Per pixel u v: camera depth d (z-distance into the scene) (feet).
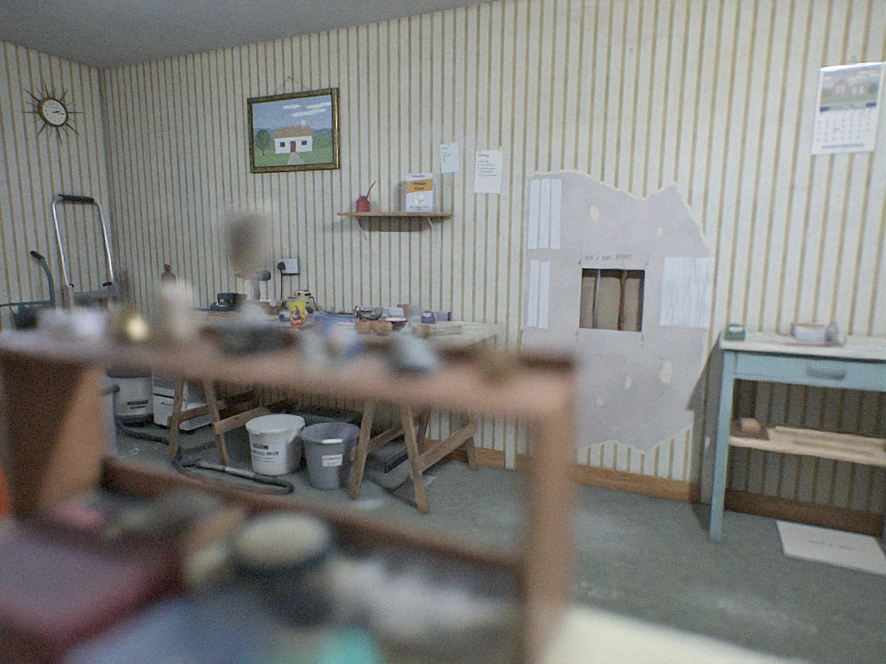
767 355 7.490
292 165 11.604
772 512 8.792
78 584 2.012
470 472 10.423
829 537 8.166
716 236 8.653
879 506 8.255
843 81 7.776
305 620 1.086
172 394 12.257
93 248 13.737
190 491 3.297
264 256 2.543
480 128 9.954
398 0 9.578
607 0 8.858
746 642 6.038
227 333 2.569
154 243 13.634
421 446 11.022
